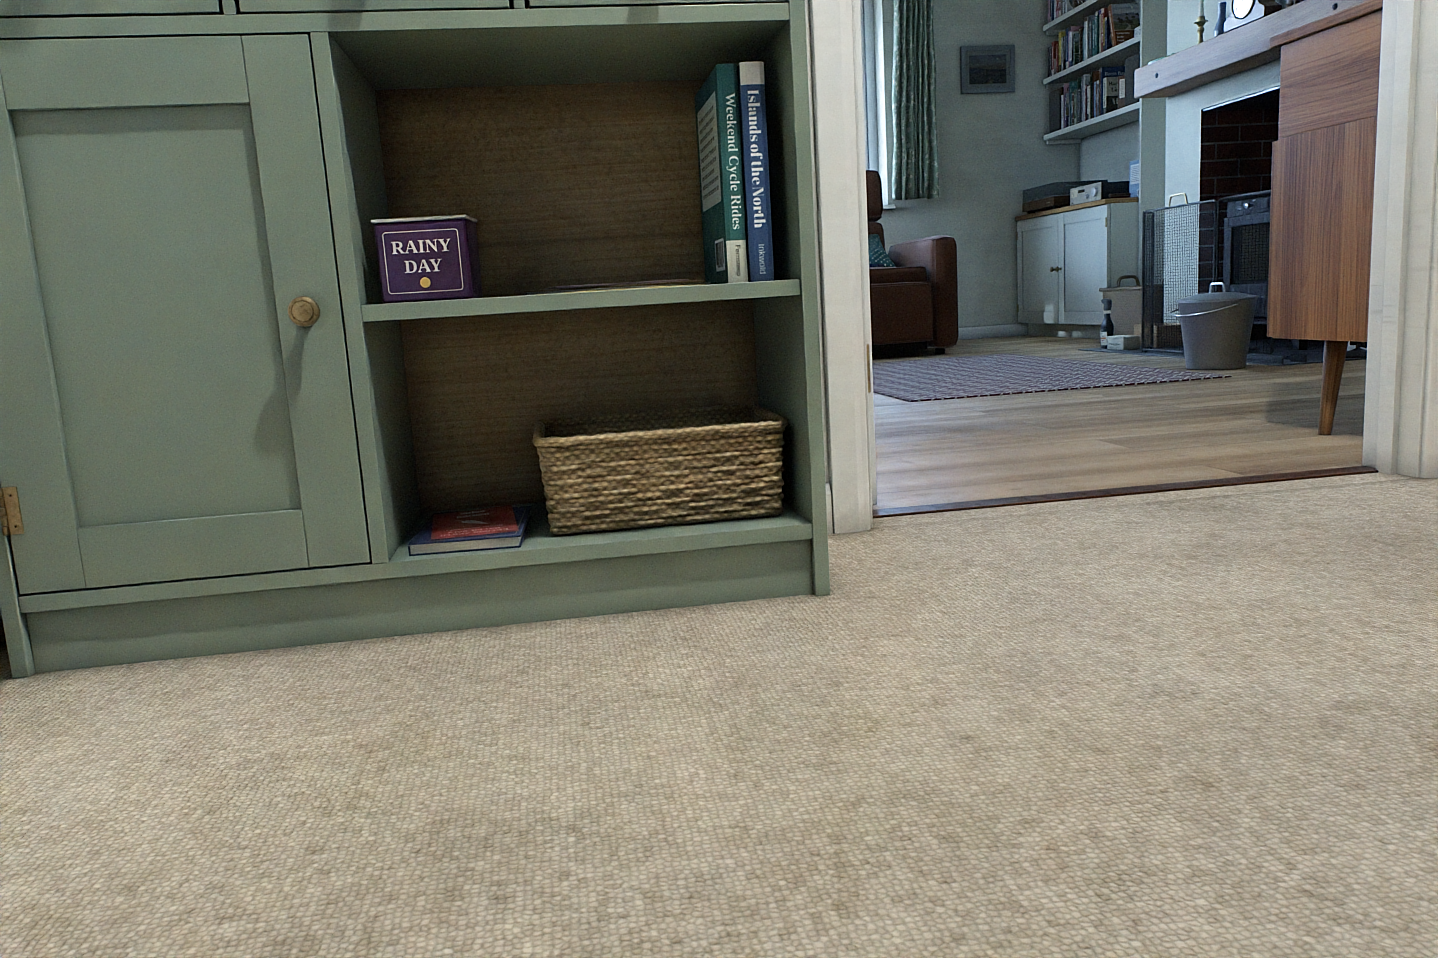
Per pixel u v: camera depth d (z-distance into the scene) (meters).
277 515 1.150
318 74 1.089
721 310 1.481
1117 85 5.880
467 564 1.187
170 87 1.071
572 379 1.466
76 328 1.100
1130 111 5.633
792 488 1.330
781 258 1.283
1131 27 5.766
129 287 1.101
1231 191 4.841
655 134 1.432
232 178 1.099
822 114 1.471
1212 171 4.814
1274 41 2.130
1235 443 2.150
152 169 1.087
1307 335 2.114
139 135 1.081
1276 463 1.909
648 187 1.441
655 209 1.447
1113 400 3.003
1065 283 6.100
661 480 1.254
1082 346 5.356
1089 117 6.068
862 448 1.559
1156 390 3.186
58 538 1.121
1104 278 5.655
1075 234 5.940
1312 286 2.090
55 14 1.047
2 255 1.072
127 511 1.134
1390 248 1.711
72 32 1.051
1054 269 6.184
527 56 1.240
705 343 1.485
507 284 1.434
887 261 5.673
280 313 1.118
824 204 1.491
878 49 6.450
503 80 1.360
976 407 3.040
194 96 1.075
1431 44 1.619
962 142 6.521
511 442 1.467
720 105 1.187
